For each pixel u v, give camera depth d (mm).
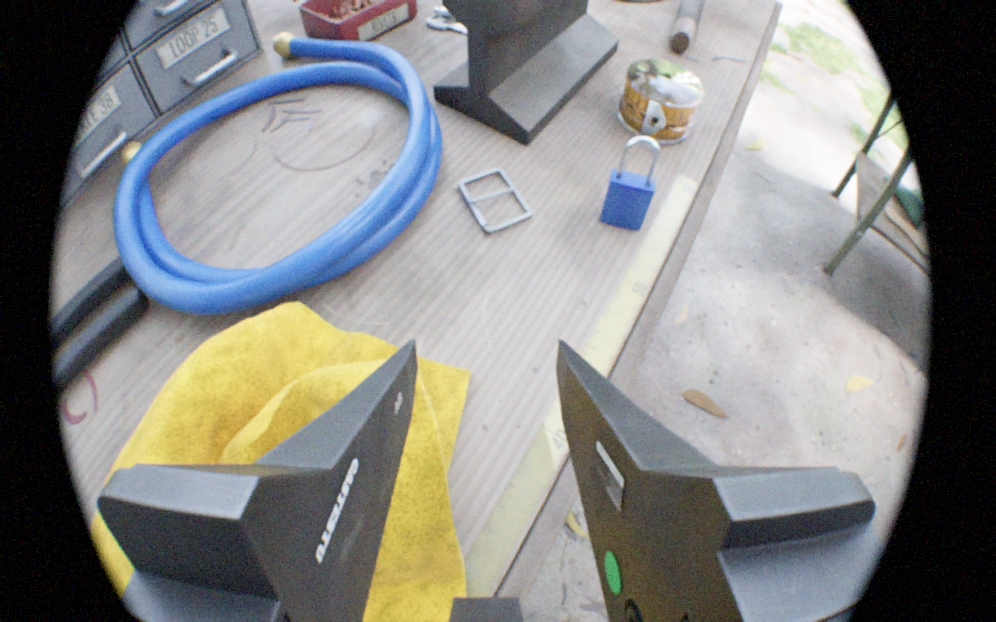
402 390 108
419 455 135
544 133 313
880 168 1304
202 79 324
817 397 1080
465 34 399
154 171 295
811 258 1350
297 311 206
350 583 81
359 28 373
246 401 169
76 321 214
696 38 413
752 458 997
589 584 860
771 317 1219
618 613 83
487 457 188
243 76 365
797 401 1075
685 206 274
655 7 451
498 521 174
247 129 319
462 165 293
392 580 146
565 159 298
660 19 433
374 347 193
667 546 63
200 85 348
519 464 186
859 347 1164
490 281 240
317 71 337
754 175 1571
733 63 388
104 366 207
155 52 297
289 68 369
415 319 226
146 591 51
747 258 1341
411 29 406
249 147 306
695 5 401
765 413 1059
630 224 258
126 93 289
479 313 228
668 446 77
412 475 135
